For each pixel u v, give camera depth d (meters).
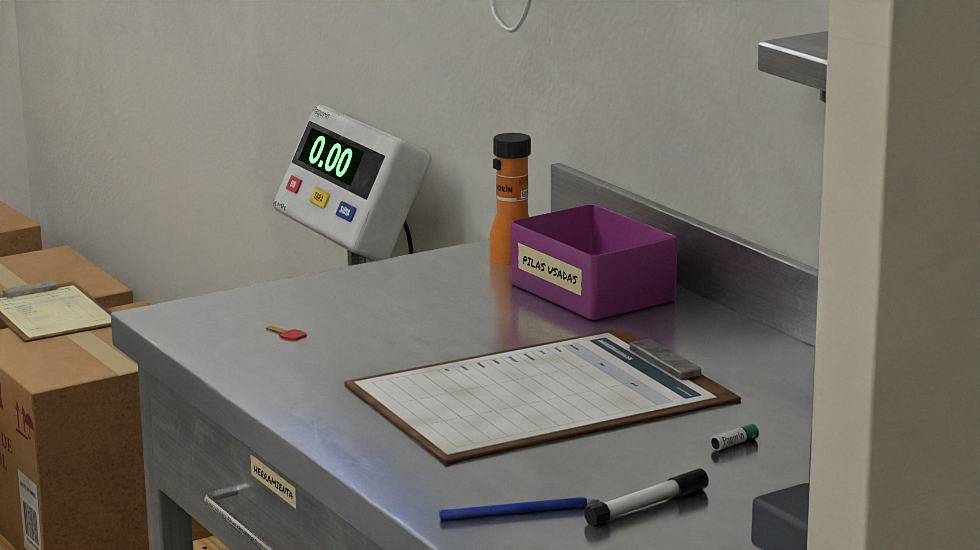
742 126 2.412
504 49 2.807
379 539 1.977
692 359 2.310
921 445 0.953
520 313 2.449
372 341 2.368
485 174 2.902
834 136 0.924
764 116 2.376
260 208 3.525
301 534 2.151
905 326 0.929
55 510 3.411
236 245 3.631
